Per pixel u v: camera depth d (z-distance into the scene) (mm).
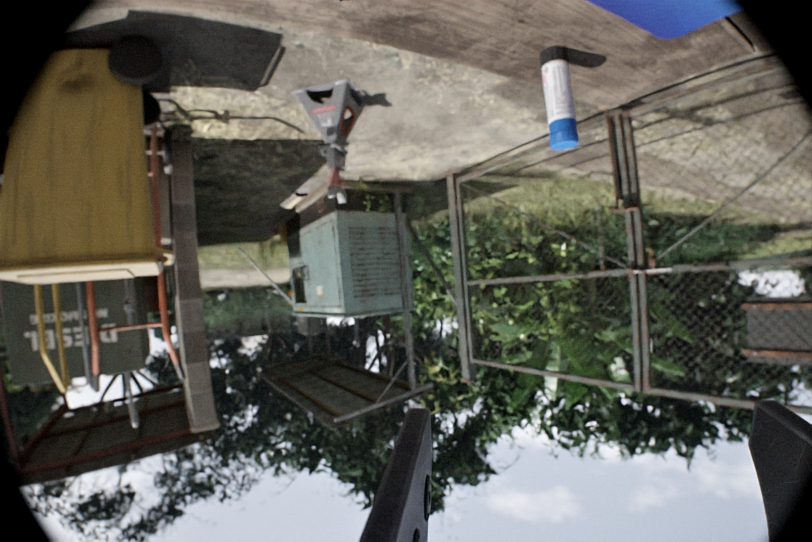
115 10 1049
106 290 2273
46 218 1082
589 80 397
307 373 5560
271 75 1661
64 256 1111
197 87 1666
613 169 2234
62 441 4346
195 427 2262
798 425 56
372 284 3634
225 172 2934
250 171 2982
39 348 2041
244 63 1536
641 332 2215
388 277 3741
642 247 2168
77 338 2170
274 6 253
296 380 5244
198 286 2296
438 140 2687
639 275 2198
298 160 2849
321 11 265
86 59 1145
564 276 2569
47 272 1102
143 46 1222
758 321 1716
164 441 4142
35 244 1061
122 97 1222
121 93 1220
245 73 1614
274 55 1510
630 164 2173
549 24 297
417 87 1912
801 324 1551
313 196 3784
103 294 2262
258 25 1305
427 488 69
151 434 4386
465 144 2808
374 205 3671
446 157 3075
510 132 2624
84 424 4587
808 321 1519
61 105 1105
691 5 257
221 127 2131
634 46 329
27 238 1047
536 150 2727
